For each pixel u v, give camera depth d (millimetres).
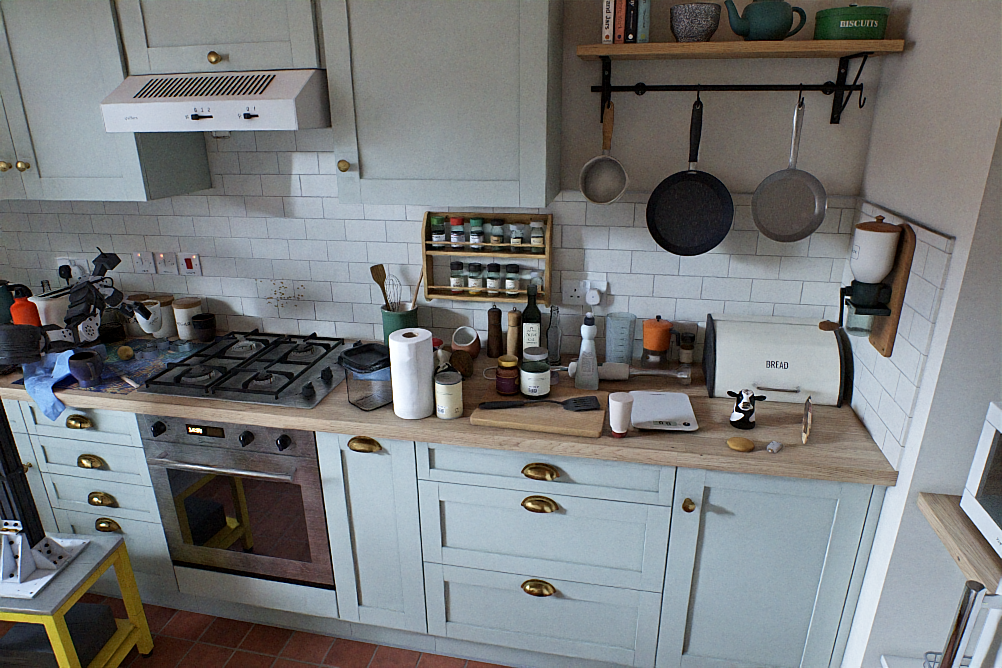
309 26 1646
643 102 1850
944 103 1330
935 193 1352
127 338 2345
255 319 2376
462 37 1588
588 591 1792
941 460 1354
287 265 2268
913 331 1403
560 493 1696
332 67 1672
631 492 1651
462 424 1689
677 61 1794
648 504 1656
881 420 1547
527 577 1819
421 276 2107
